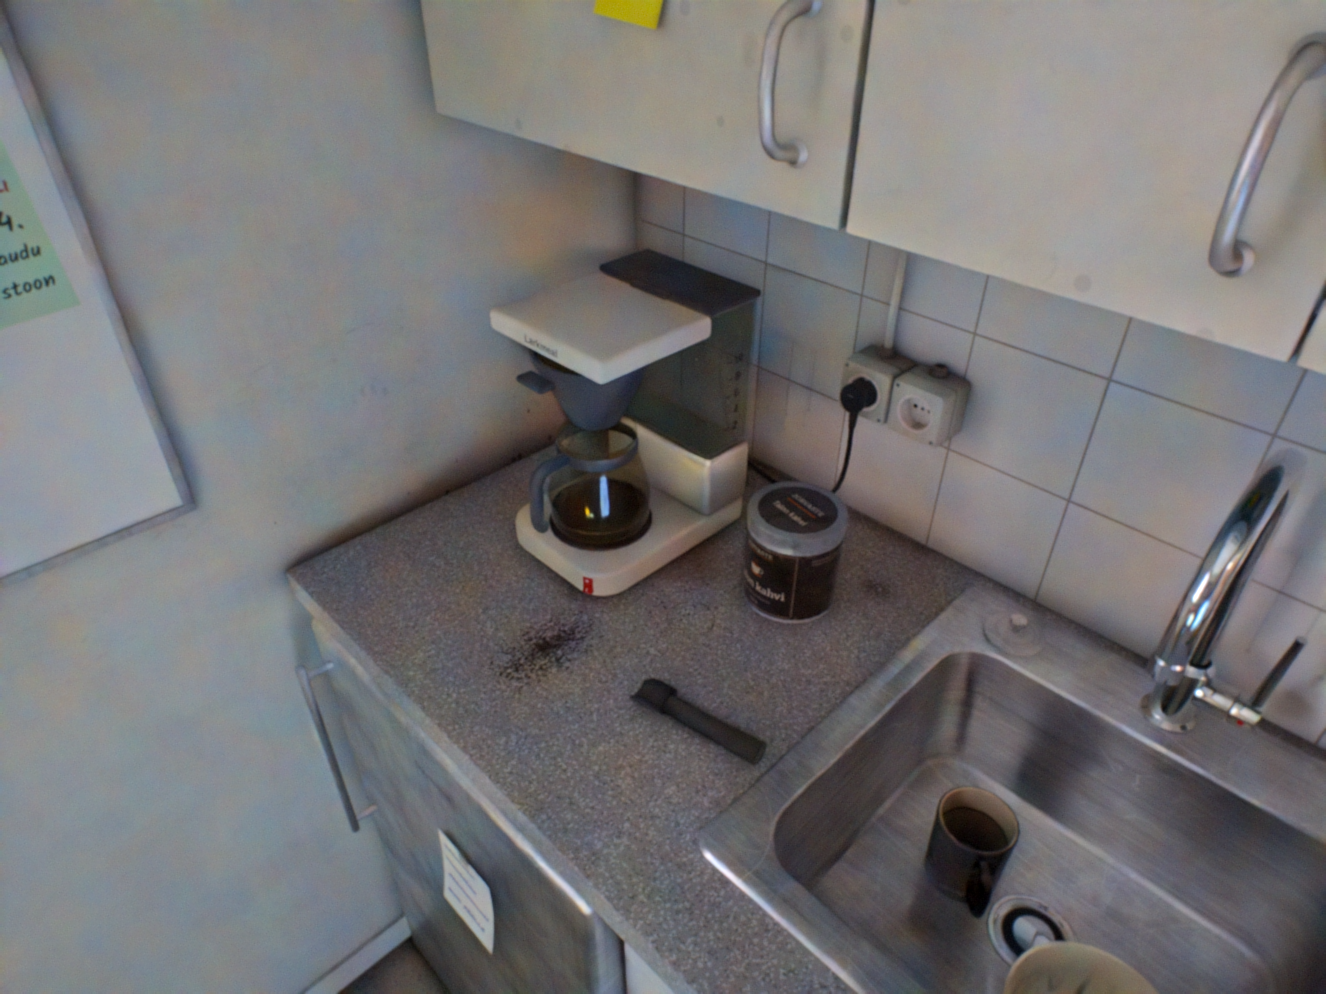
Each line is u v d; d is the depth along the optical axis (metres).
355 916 1.504
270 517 1.061
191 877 1.211
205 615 1.055
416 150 0.995
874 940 0.887
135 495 0.922
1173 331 0.814
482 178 1.071
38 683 0.946
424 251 1.057
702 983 0.687
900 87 0.574
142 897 1.166
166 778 1.114
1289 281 0.465
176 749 1.106
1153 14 0.459
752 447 1.299
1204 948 0.883
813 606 1.008
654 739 0.880
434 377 1.145
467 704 0.916
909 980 0.688
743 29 0.641
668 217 1.225
